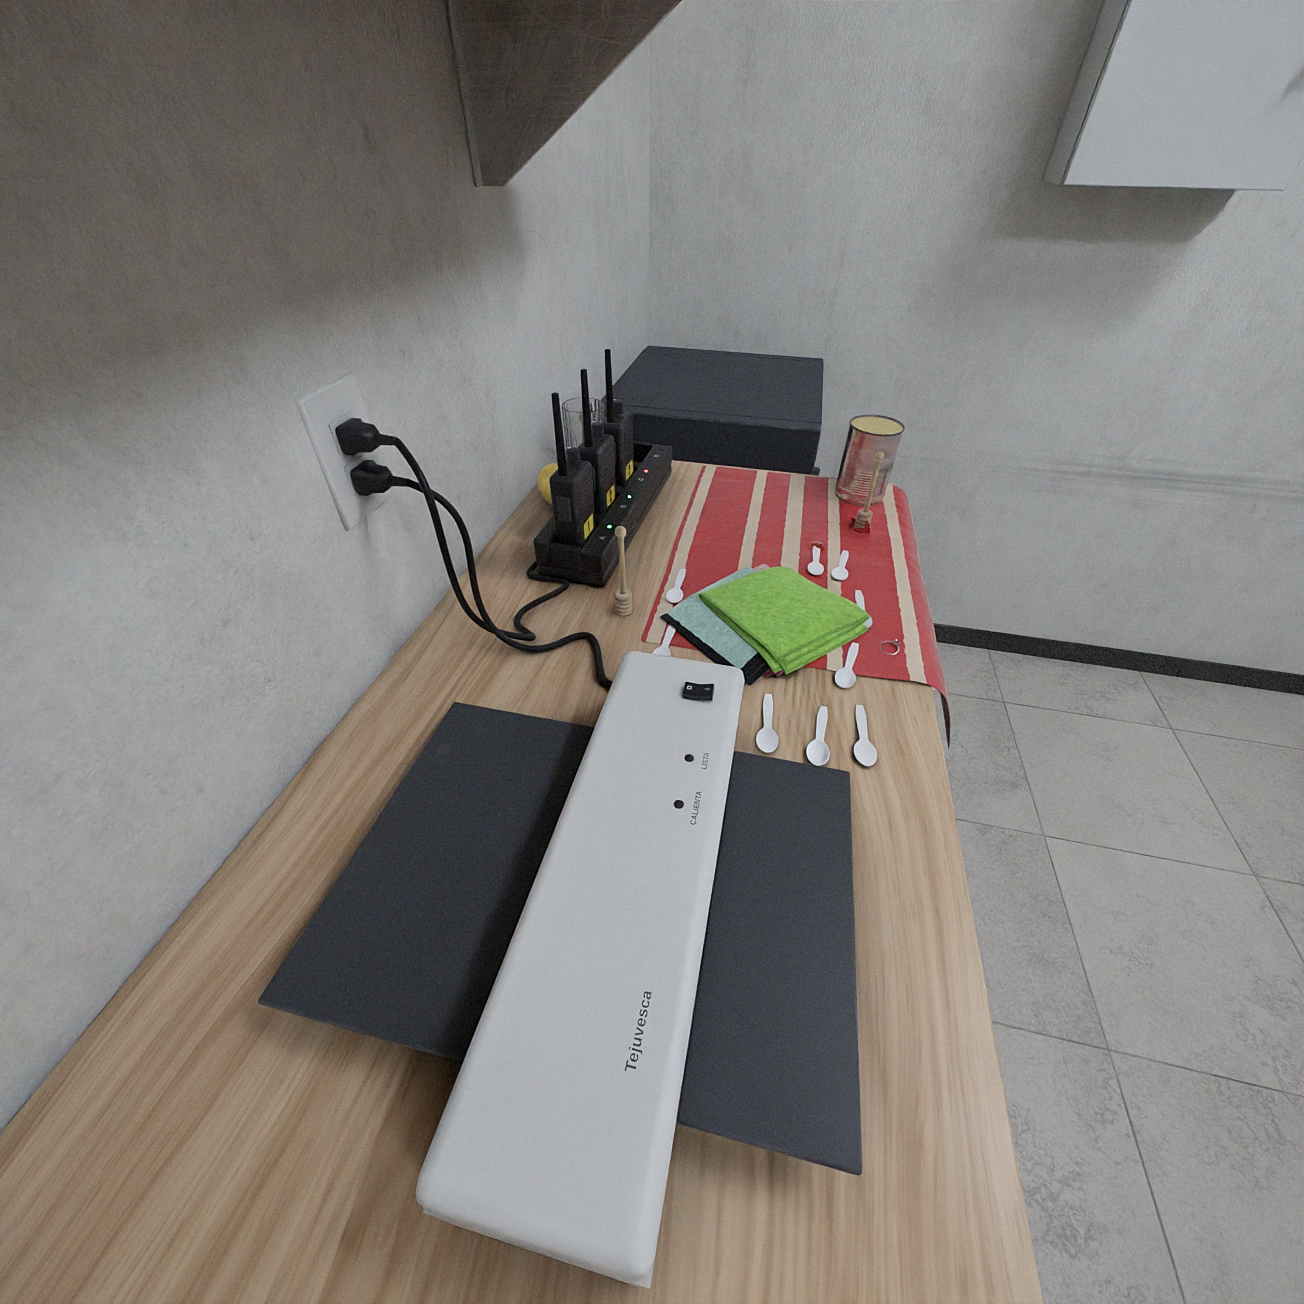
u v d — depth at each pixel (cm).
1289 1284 87.1
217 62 37.1
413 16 53.3
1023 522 164.6
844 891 39.9
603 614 68.3
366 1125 33.3
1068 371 139.4
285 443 46.6
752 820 43.9
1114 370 137.3
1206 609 169.0
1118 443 146.8
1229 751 162.0
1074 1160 97.3
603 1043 29.6
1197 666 179.9
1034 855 138.2
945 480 161.9
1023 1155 97.7
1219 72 95.8
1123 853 138.8
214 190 38.2
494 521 84.1
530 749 49.1
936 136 118.7
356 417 53.2
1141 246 122.5
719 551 78.4
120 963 39.9
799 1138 30.1
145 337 35.5
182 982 38.8
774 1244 30.0
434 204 60.2
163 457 37.6
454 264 65.2
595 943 33.2
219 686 44.1
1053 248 125.8
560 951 32.9
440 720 56.0
